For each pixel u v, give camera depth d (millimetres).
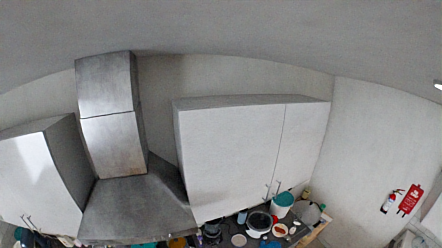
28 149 282
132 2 142
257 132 711
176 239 979
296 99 879
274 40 397
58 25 109
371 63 337
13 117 339
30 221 270
